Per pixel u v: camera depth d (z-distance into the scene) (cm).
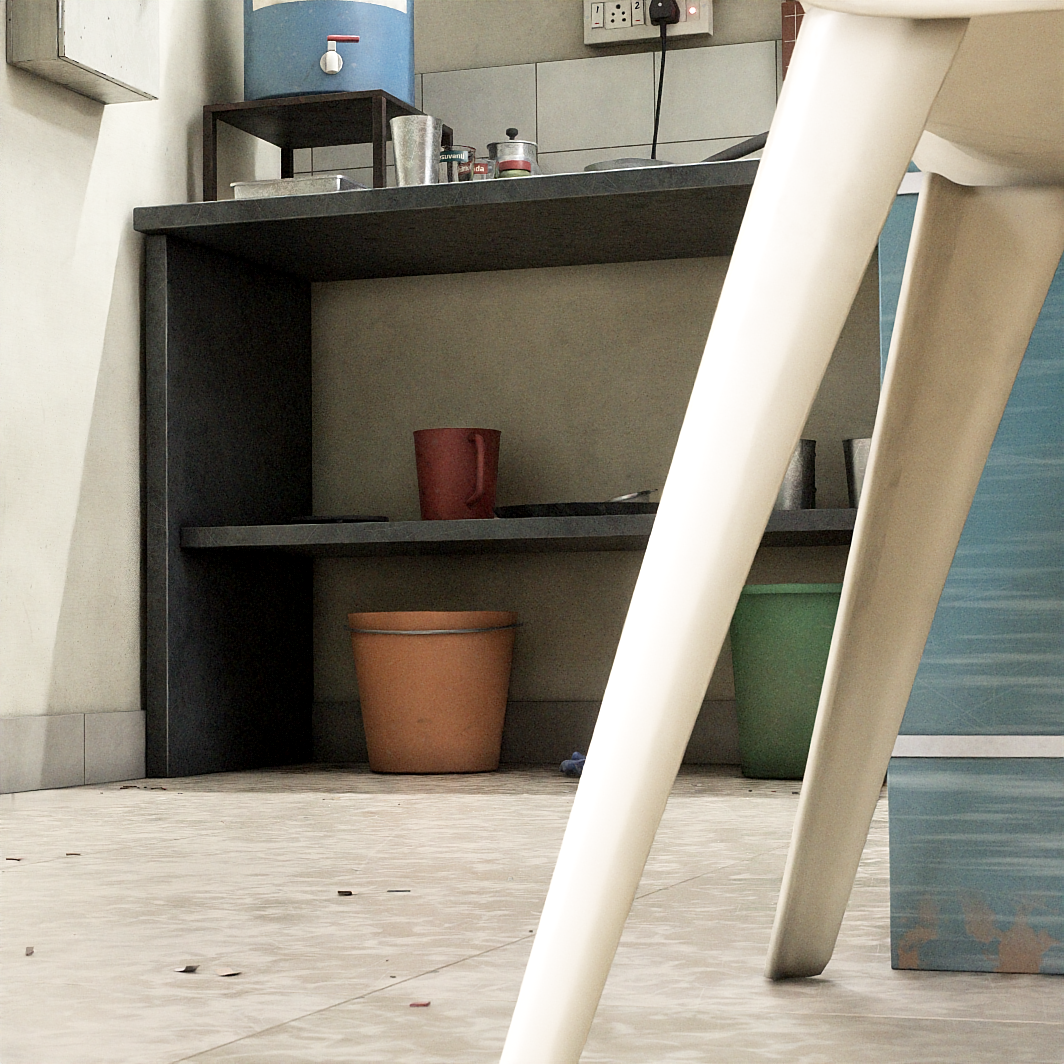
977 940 134.0
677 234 361.2
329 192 343.0
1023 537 134.1
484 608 392.4
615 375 386.8
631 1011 120.9
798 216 87.6
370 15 369.5
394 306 399.9
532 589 389.9
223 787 326.7
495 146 381.0
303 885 188.0
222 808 282.5
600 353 387.8
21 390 325.0
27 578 325.2
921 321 124.9
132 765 349.5
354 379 401.7
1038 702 133.4
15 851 223.6
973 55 98.6
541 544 358.7
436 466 370.9
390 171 399.1
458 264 387.1
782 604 330.1
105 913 169.2
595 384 387.8
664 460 383.5
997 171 126.0
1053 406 133.8
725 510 86.5
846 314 86.6
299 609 396.9
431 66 399.5
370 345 401.0
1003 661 134.1
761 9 381.4
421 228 353.8
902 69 87.1
